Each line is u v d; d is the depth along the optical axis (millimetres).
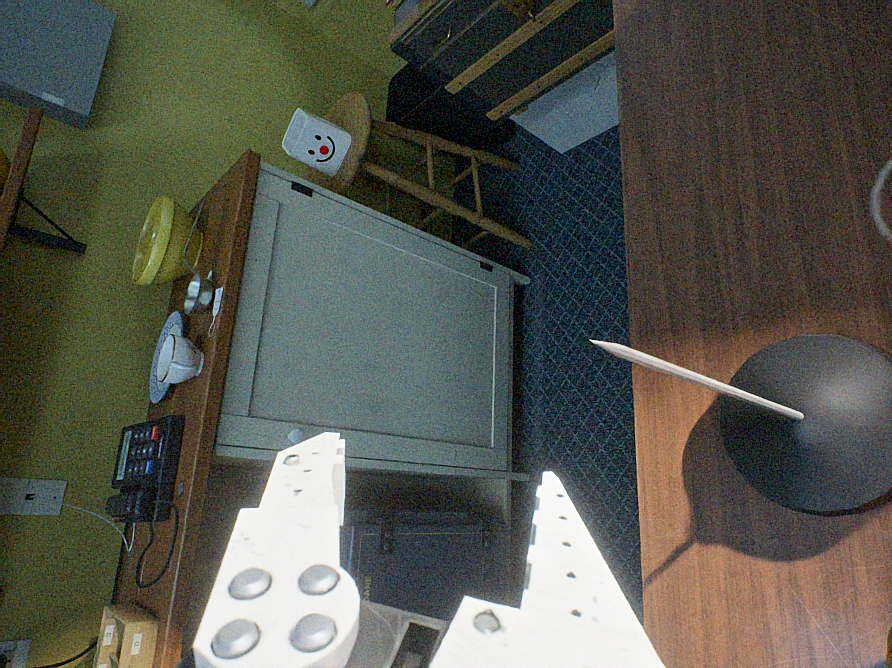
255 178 1130
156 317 1337
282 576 84
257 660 70
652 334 297
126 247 1320
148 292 1335
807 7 273
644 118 333
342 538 1144
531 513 1509
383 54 1914
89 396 1215
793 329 246
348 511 1166
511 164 1828
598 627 91
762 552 236
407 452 1277
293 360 1136
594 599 97
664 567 265
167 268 1167
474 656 76
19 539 1092
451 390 1414
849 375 215
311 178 1583
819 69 262
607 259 1505
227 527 1337
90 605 1148
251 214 1126
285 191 1188
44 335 1180
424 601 1212
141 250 1281
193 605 1257
